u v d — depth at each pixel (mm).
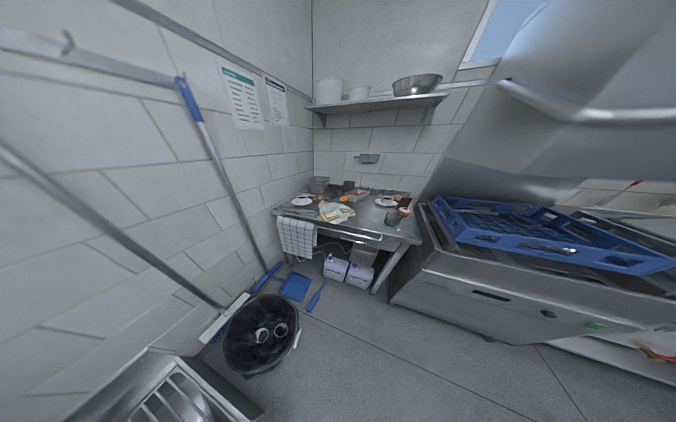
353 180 1272
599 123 247
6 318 294
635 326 477
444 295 753
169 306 570
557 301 539
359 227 747
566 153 313
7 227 270
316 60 884
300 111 936
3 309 289
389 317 1006
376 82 843
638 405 670
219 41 465
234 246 777
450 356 822
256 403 671
